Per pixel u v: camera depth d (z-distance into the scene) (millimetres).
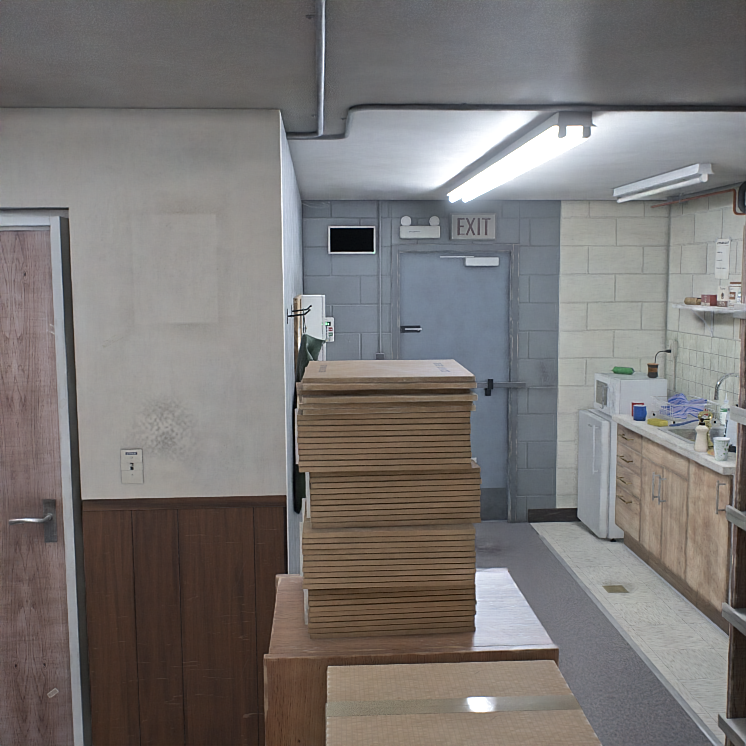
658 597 4907
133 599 2927
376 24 1852
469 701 1434
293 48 2042
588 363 6318
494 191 5529
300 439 1603
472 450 6363
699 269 5761
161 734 2985
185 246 2811
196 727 2990
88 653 3035
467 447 1626
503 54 2109
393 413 1610
